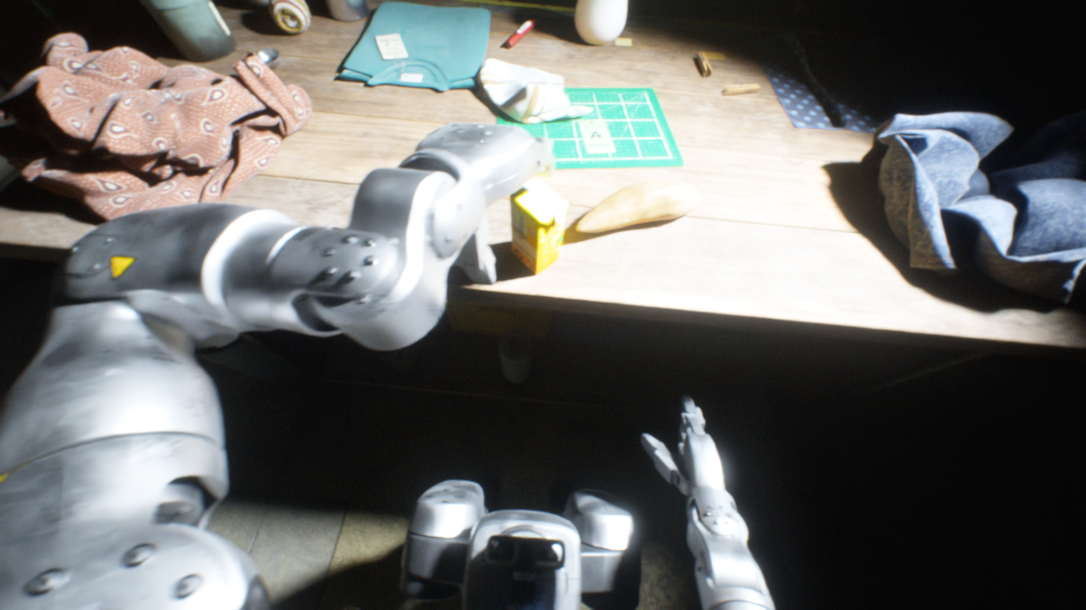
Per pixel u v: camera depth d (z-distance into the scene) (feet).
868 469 3.917
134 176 1.538
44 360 0.497
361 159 1.813
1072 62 5.163
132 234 0.595
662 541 3.495
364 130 1.926
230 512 3.444
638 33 2.608
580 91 2.191
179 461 0.473
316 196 1.676
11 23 5.311
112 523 0.392
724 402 3.678
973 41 6.435
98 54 1.599
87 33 6.163
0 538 0.364
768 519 3.632
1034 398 4.422
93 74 1.562
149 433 0.476
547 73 2.238
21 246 1.485
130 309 0.585
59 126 1.409
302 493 3.550
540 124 2.011
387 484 3.624
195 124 1.486
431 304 0.618
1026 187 1.579
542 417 4.025
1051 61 5.385
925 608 3.334
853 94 2.333
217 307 0.578
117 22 6.559
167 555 0.379
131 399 0.478
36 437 0.425
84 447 0.429
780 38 2.655
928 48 2.707
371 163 1.802
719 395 3.712
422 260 0.584
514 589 1.081
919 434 4.134
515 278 1.502
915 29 7.483
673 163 1.900
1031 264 1.385
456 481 1.979
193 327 0.670
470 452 3.809
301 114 1.806
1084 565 3.567
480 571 1.238
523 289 1.477
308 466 3.671
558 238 1.408
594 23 2.343
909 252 1.680
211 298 0.567
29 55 5.520
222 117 1.528
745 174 1.897
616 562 1.474
